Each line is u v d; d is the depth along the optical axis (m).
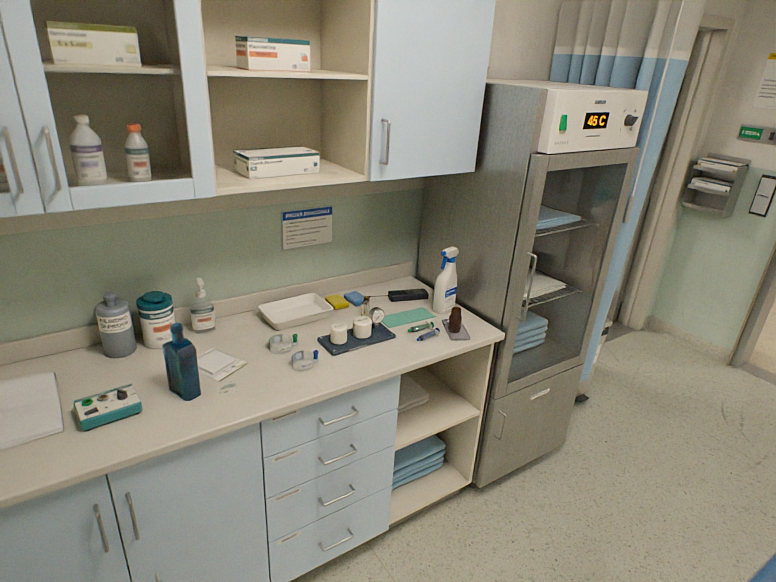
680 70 1.993
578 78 2.224
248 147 1.751
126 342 1.645
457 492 2.372
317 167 1.672
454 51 1.657
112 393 1.423
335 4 1.624
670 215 3.550
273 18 1.637
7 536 1.198
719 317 3.548
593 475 2.528
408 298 2.138
